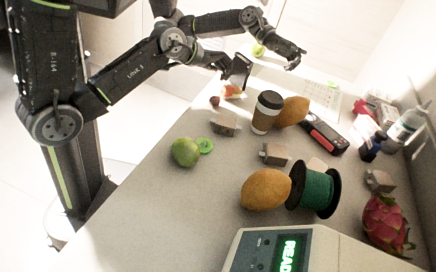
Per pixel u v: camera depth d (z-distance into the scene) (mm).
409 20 1171
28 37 381
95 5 512
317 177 485
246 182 473
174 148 524
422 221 572
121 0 519
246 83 793
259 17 730
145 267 396
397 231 462
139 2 1847
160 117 2003
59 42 413
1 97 1804
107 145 1700
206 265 417
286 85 894
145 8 1860
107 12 524
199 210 485
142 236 428
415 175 660
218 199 511
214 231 462
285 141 683
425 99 790
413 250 520
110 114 1912
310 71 1026
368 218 489
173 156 528
